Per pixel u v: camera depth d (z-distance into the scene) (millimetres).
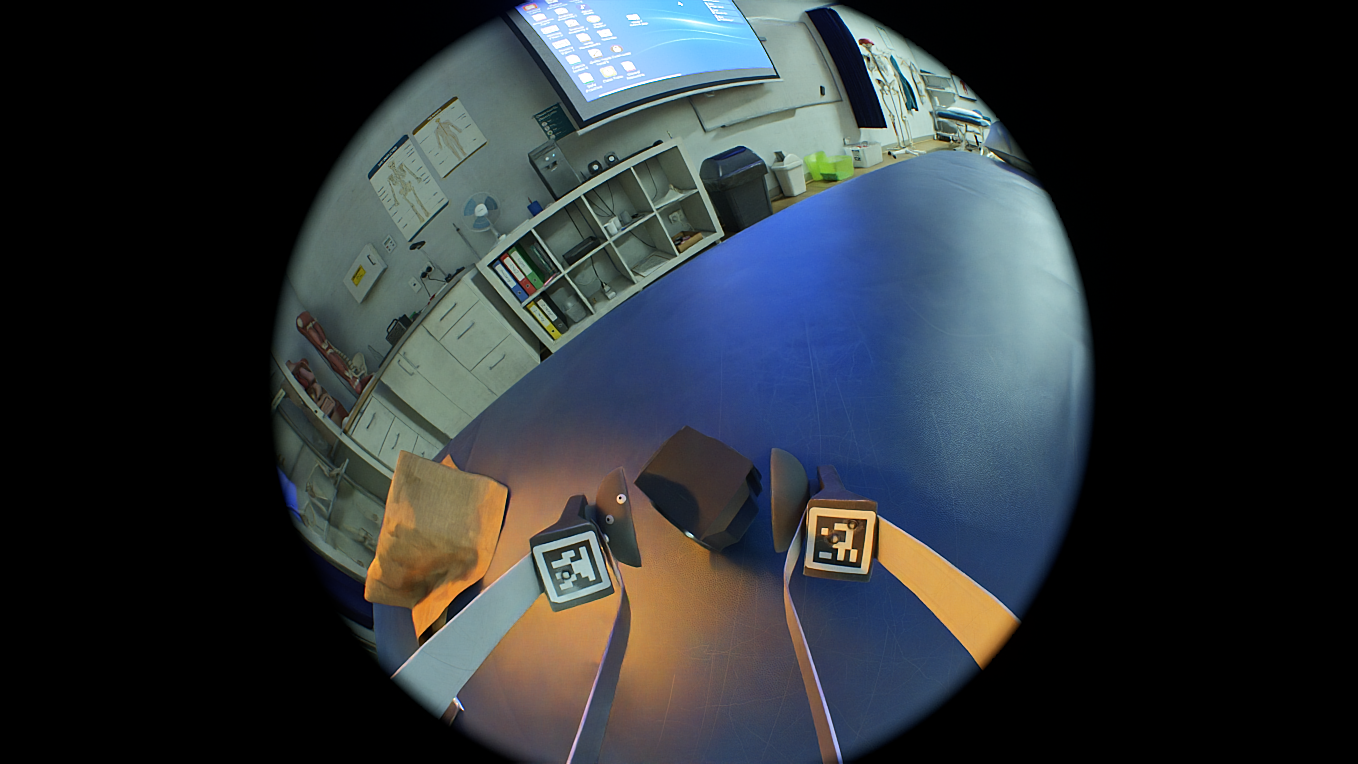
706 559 124
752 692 72
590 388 261
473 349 1477
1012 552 51
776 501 83
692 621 105
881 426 127
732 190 1760
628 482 174
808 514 70
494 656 113
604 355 290
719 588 112
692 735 61
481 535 186
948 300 148
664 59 1058
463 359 1471
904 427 120
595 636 113
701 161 1904
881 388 140
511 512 199
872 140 2316
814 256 248
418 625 117
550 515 181
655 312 302
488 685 94
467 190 1307
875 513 58
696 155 1860
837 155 2300
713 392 194
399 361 1231
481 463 267
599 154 1589
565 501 184
